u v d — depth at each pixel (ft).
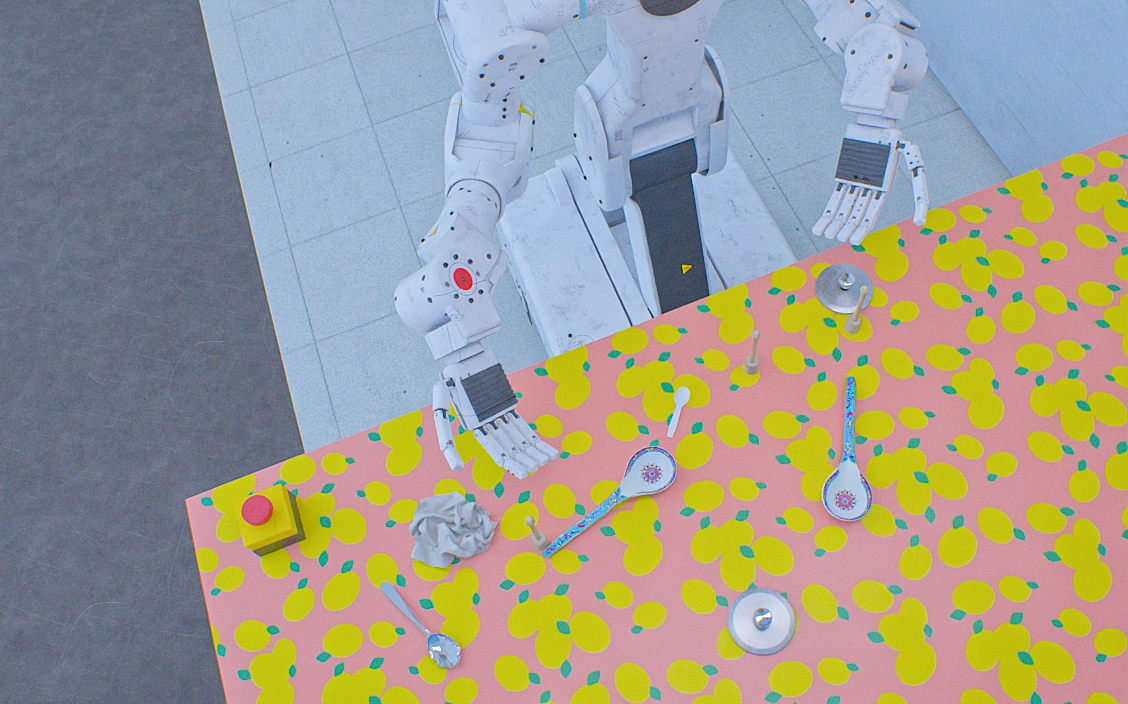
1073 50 6.206
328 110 8.547
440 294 3.630
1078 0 5.974
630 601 3.835
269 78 8.825
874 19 3.998
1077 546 3.731
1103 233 4.382
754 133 7.910
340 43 8.936
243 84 8.827
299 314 7.555
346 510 4.148
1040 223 4.443
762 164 7.753
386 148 8.260
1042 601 3.649
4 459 7.247
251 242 7.962
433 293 3.648
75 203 8.396
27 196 8.507
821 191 7.570
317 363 7.327
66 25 9.567
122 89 9.013
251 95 8.747
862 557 3.813
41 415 7.397
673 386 4.257
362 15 9.084
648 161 4.871
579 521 3.969
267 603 3.988
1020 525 3.798
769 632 3.692
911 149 3.973
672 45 4.024
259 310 7.633
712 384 4.241
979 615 3.654
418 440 4.267
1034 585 3.681
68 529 6.911
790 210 7.516
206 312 7.681
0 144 8.867
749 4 8.610
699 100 4.503
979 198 4.544
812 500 3.946
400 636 3.866
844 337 4.278
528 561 3.957
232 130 8.567
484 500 4.102
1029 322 4.212
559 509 4.048
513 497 4.095
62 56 9.348
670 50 4.052
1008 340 4.183
